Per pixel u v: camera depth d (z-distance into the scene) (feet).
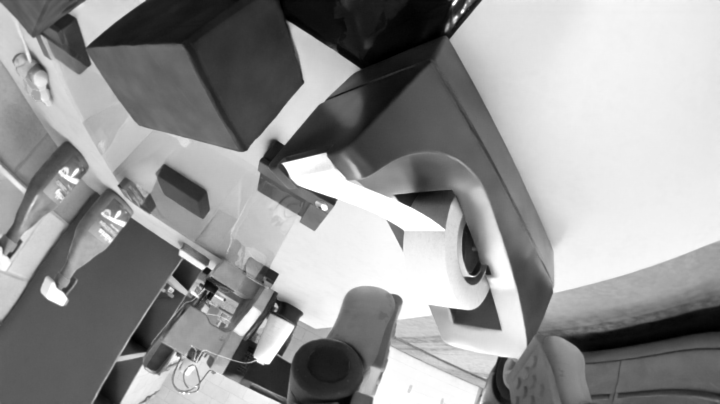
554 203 0.488
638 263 0.497
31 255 2.122
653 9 0.225
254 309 1.992
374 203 0.349
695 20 0.206
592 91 0.327
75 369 2.069
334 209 0.817
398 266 0.932
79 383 2.035
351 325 0.211
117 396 2.965
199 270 3.933
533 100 0.373
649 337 6.193
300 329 17.116
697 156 0.301
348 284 1.276
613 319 6.250
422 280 0.418
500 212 0.388
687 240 0.400
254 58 0.397
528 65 0.342
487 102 0.405
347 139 0.254
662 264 4.303
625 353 5.650
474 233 0.414
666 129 0.306
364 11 0.376
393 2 0.352
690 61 0.235
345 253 1.023
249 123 0.421
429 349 15.173
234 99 0.386
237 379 1.896
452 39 0.360
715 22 0.199
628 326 6.212
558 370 0.194
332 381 0.166
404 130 0.279
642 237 0.449
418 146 0.291
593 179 0.418
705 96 0.248
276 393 1.985
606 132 0.355
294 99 0.556
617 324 6.345
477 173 0.352
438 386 18.074
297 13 0.415
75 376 2.045
